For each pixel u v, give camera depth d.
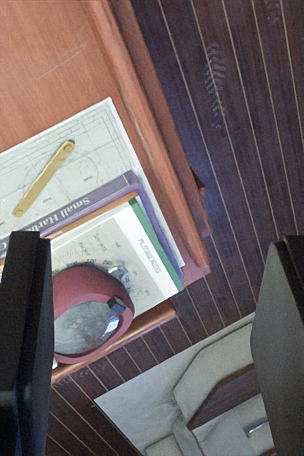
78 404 2.082
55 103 0.437
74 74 0.428
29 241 0.113
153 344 2.021
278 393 0.116
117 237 0.499
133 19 0.438
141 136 0.457
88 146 0.470
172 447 2.433
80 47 0.416
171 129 0.516
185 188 0.567
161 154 0.465
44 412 0.112
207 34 1.334
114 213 0.482
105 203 0.489
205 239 1.777
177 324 1.999
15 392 0.087
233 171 1.639
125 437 2.355
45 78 0.421
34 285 0.106
